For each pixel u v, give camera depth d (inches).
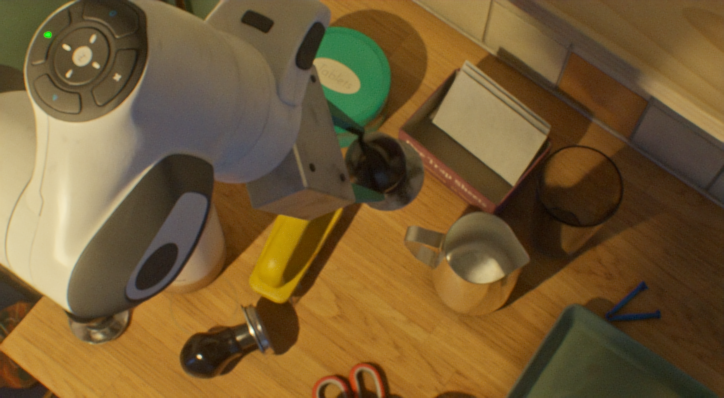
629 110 53.10
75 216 25.41
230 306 52.39
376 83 53.53
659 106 51.19
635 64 34.82
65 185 25.24
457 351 51.85
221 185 54.34
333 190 32.83
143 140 25.16
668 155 54.04
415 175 41.20
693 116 34.81
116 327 51.56
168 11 25.58
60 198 25.39
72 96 24.34
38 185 25.60
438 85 56.25
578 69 53.13
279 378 51.32
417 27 57.29
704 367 51.77
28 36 71.48
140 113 24.55
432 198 54.28
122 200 25.60
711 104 34.42
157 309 52.30
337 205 33.95
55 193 25.40
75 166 24.99
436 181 54.57
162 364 51.46
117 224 25.62
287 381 51.29
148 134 25.14
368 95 53.32
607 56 35.23
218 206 53.99
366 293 52.69
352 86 53.46
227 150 28.18
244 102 27.77
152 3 25.37
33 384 71.93
